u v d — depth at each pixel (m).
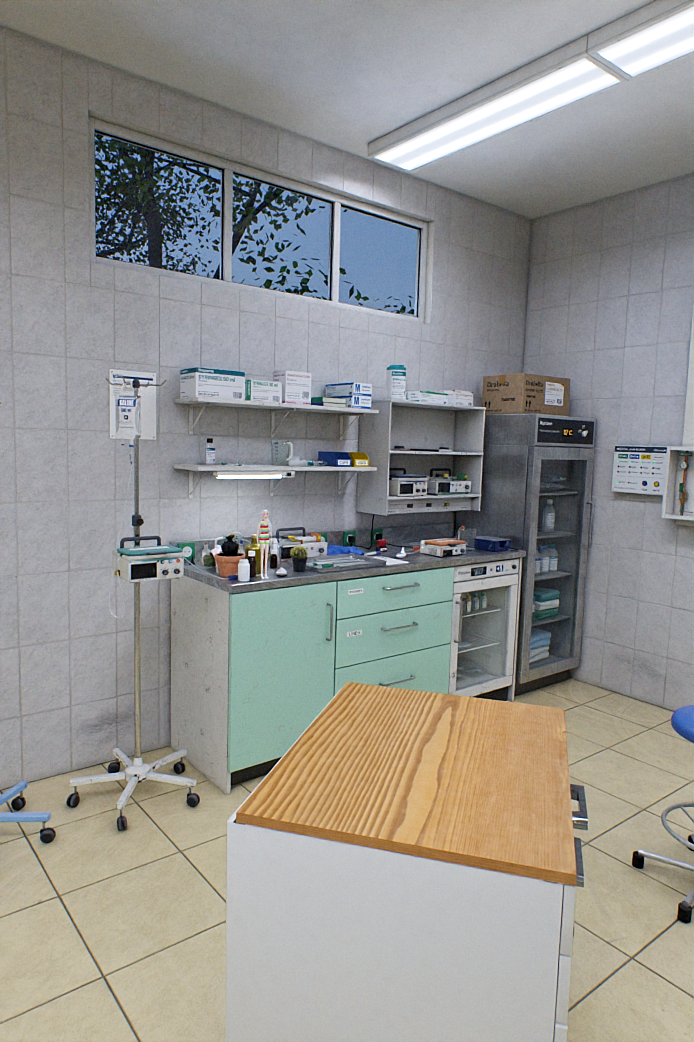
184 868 2.387
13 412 2.759
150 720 3.264
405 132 3.293
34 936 2.043
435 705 1.858
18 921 2.104
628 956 2.038
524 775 1.472
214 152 3.190
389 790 1.392
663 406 3.947
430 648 3.543
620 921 2.184
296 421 3.598
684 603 3.904
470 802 1.354
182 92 3.047
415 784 1.420
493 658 4.089
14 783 2.909
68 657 2.994
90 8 2.469
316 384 3.652
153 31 2.597
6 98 2.629
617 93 2.946
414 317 4.102
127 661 3.162
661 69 2.752
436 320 4.145
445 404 3.893
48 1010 1.781
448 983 1.212
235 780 2.977
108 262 2.975
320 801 1.342
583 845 2.606
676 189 3.834
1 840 2.520
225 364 3.312
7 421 2.747
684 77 2.805
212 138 3.153
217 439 3.327
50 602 2.923
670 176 3.809
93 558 3.016
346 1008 1.272
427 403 3.805
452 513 4.409
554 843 1.220
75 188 2.813
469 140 3.291
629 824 2.755
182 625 3.159
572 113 3.132
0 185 2.646
